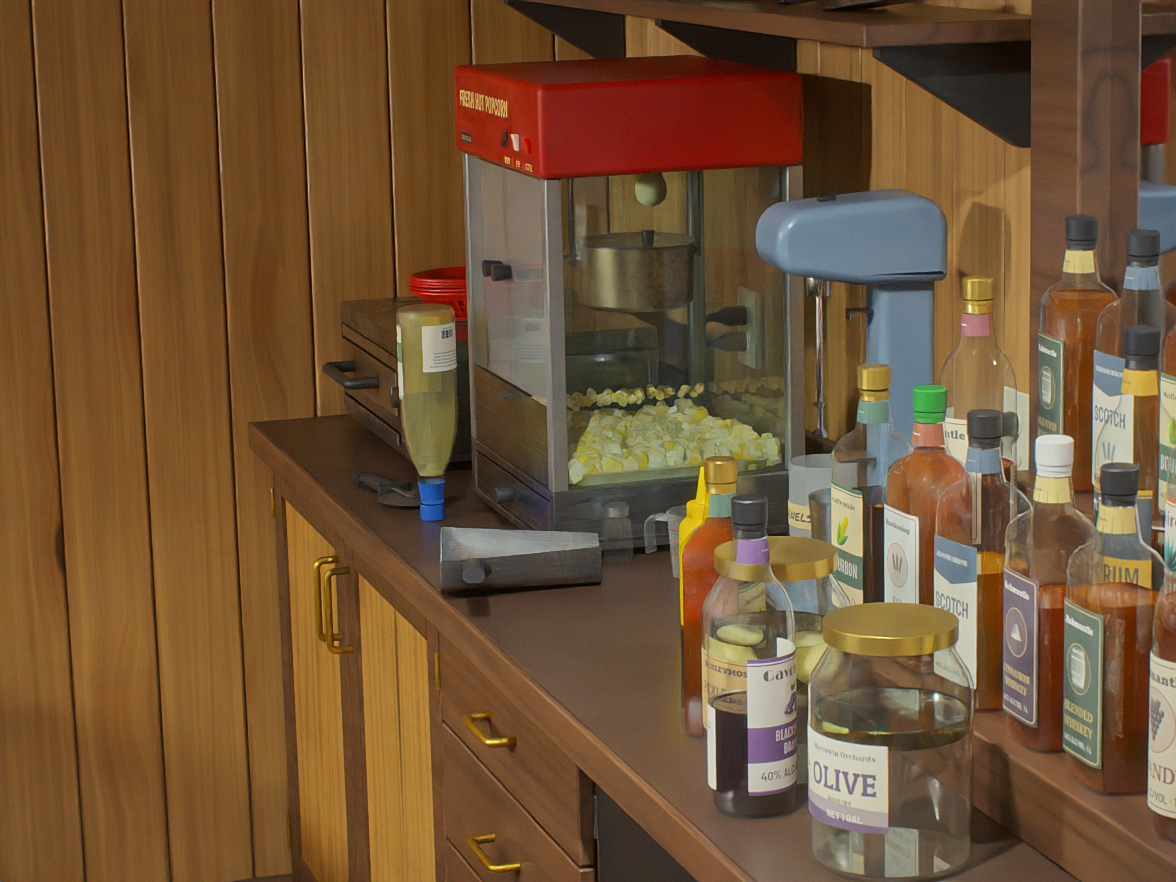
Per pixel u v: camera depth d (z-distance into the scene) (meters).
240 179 4.604
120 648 4.687
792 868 2.556
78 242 4.543
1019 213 3.318
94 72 4.501
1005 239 3.360
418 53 4.655
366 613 4.113
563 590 3.550
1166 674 2.347
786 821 2.681
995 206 3.377
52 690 4.665
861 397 2.981
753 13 3.419
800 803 2.731
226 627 4.735
